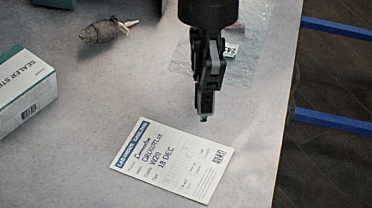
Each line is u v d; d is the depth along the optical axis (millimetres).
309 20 2303
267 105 1097
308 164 2163
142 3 1246
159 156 1019
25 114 1041
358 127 2002
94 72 1127
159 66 1143
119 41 1178
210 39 854
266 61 1163
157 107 1084
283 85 1128
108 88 1105
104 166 1004
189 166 1009
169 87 1113
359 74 2438
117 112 1073
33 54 1062
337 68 2452
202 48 863
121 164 1006
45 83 1041
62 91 1097
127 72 1131
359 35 2283
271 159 1026
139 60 1150
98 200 965
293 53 1179
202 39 860
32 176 986
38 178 984
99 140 1035
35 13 1217
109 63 1142
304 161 2170
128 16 1221
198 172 1003
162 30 1201
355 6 2688
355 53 2509
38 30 1188
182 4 852
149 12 1231
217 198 976
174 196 975
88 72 1127
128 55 1157
